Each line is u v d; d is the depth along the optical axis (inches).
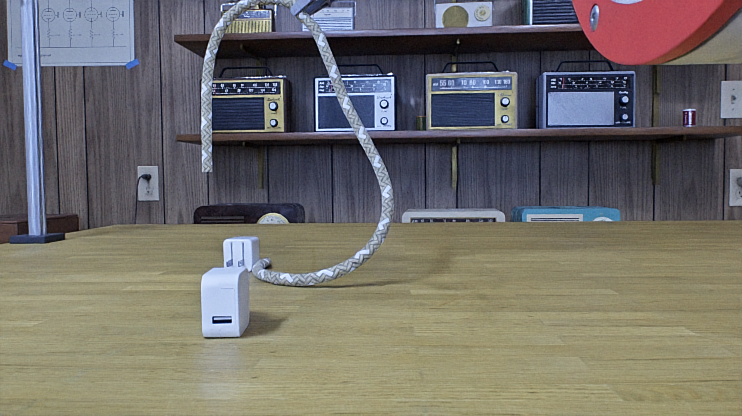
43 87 77.48
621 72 65.63
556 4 65.49
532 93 73.35
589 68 72.75
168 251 33.04
